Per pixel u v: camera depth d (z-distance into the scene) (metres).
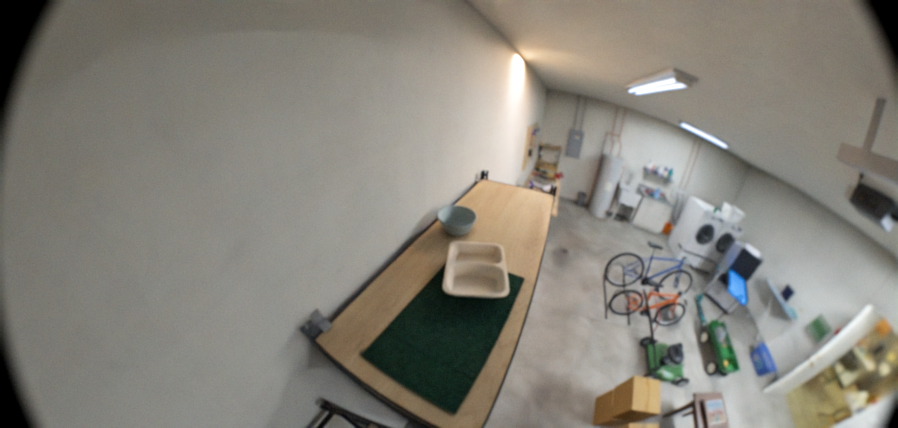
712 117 1.030
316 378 0.471
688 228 2.909
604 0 0.360
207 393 0.160
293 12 0.180
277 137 0.277
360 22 0.308
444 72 0.667
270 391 0.315
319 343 0.424
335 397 0.557
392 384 0.371
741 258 1.716
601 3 0.386
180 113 0.106
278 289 0.349
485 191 1.169
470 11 0.639
